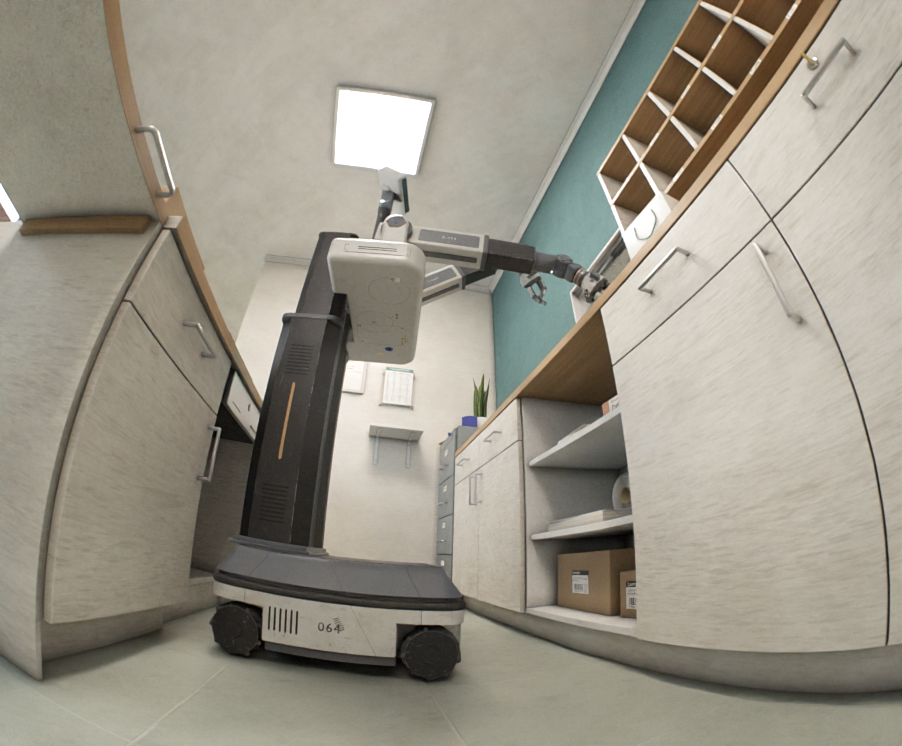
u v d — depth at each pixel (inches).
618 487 52.74
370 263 39.96
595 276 44.15
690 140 31.05
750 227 18.10
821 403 12.91
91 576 12.91
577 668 25.84
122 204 17.73
